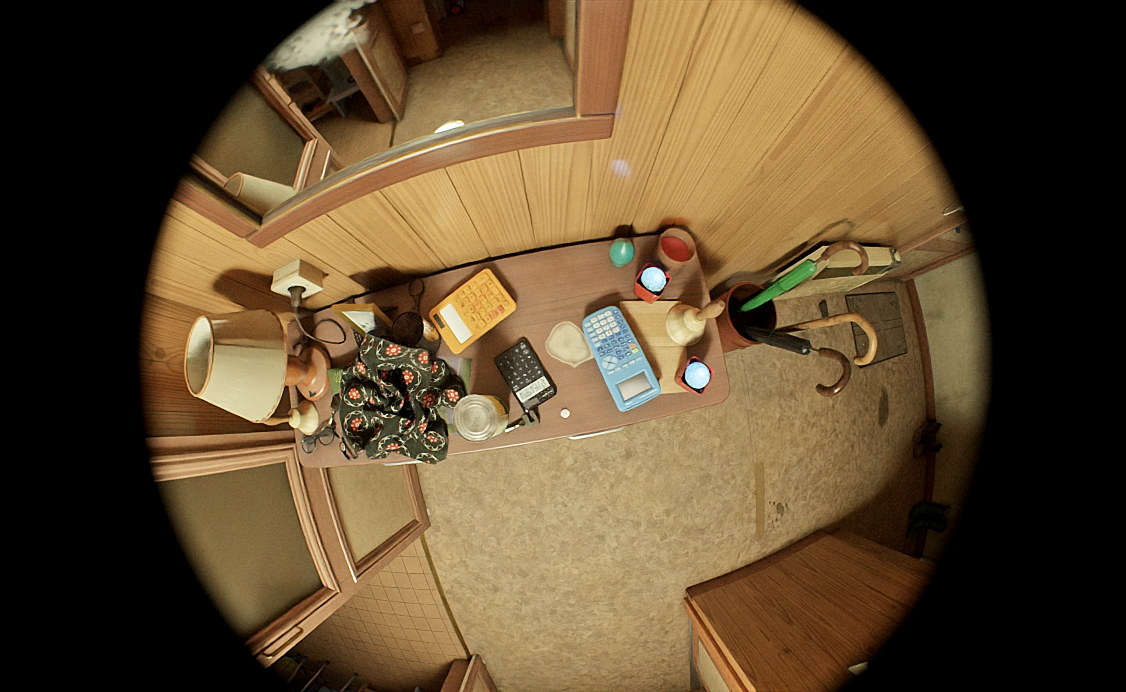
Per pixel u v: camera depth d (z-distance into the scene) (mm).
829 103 241
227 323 324
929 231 624
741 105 288
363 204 373
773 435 1399
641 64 235
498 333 636
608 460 1393
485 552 1348
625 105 301
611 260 650
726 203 564
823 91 223
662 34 191
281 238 355
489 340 635
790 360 1436
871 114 228
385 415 553
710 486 1378
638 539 1355
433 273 670
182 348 334
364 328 594
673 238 609
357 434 566
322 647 1228
